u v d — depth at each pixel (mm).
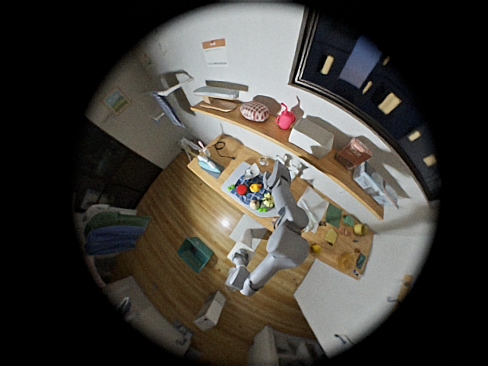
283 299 1059
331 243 646
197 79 482
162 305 833
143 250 1196
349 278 613
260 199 758
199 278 1154
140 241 1250
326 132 367
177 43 221
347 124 293
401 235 361
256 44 200
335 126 338
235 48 236
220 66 344
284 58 218
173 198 1609
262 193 775
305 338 673
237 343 672
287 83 306
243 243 640
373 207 317
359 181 337
